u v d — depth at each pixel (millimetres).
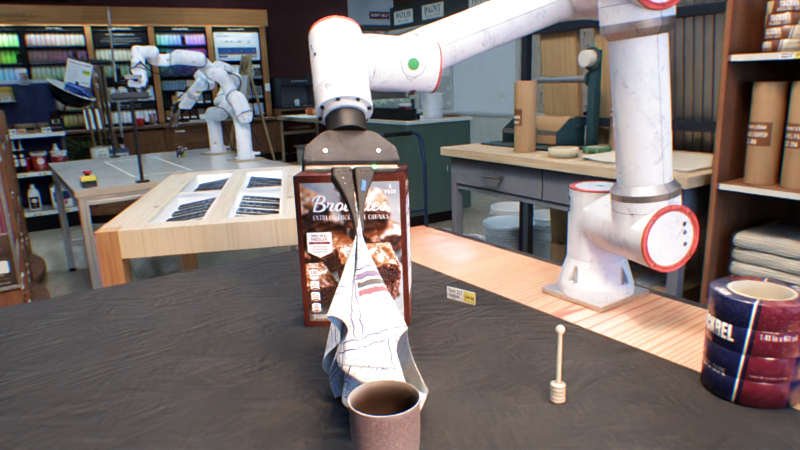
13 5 6931
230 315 1182
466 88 7011
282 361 975
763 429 737
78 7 7283
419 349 1000
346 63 814
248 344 1045
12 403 869
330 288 1089
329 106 803
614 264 1152
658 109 951
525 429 760
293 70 9241
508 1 1000
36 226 5540
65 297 1322
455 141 5212
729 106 1794
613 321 1084
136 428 794
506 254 1523
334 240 1065
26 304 1286
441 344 1016
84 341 1081
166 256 4533
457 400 836
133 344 1061
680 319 1081
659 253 1000
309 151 773
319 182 1041
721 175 1842
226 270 1476
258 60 8812
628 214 1008
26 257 3708
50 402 869
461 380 892
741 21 1744
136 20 7650
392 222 1049
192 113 8409
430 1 7323
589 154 2443
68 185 3035
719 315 799
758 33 1803
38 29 7229
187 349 1033
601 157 2255
